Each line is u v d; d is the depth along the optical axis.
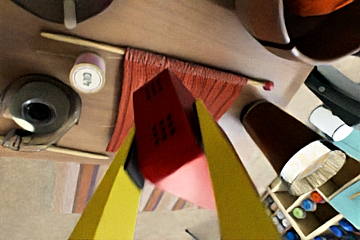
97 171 1.362
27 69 0.195
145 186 1.602
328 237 1.760
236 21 0.229
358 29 0.196
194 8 0.208
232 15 0.224
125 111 0.247
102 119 0.252
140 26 0.203
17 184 1.239
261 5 0.148
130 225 0.063
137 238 2.079
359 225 1.482
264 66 0.277
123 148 0.082
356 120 0.371
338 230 1.586
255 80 0.279
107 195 0.060
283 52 0.172
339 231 1.582
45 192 1.346
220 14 0.219
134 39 0.209
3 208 1.319
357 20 0.202
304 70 0.303
